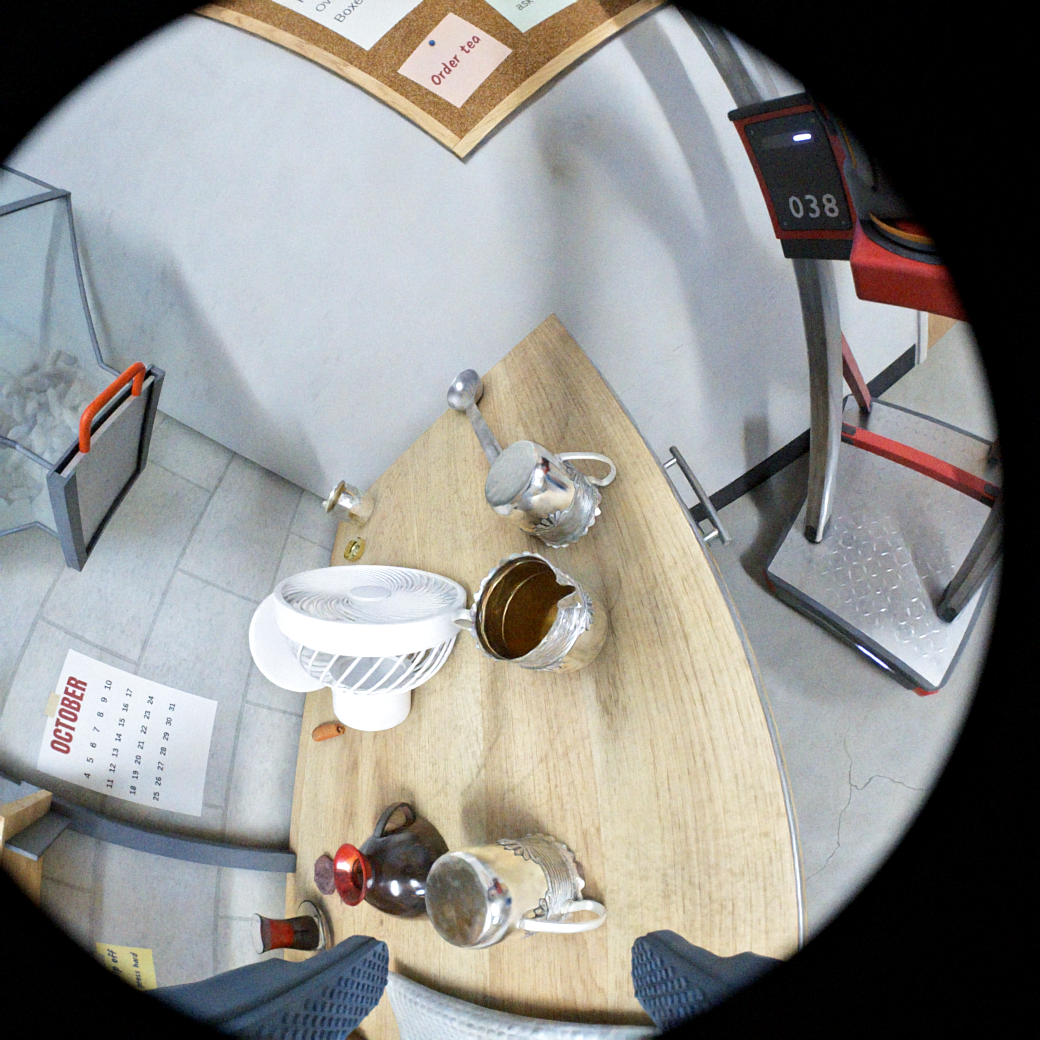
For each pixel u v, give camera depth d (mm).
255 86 279
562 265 534
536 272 548
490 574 283
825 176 153
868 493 501
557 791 226
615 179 408
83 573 468
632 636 246
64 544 290
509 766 269
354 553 711
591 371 416
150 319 560
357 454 860
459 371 702
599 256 515
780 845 98
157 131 292
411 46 256
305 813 462
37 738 286
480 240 510
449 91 315
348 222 481
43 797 204
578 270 539
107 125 245
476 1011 121
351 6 192
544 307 596
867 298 157
